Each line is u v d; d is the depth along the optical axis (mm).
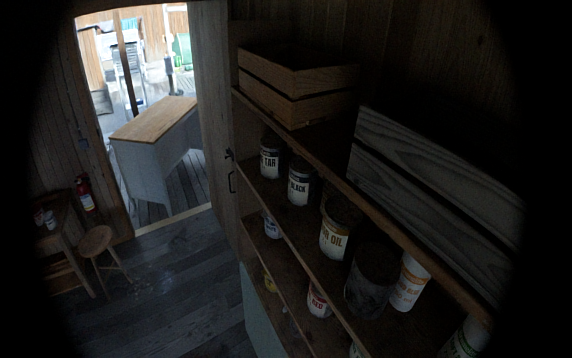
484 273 256
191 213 2858
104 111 5153
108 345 1644
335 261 675
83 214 2102
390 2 555
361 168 417
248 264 1396
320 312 829
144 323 1829
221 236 2608
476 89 436
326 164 491
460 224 278
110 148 3981
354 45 692
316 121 647
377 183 391
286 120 611
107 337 1691
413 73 551
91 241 1784
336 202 681
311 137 585
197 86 2138
